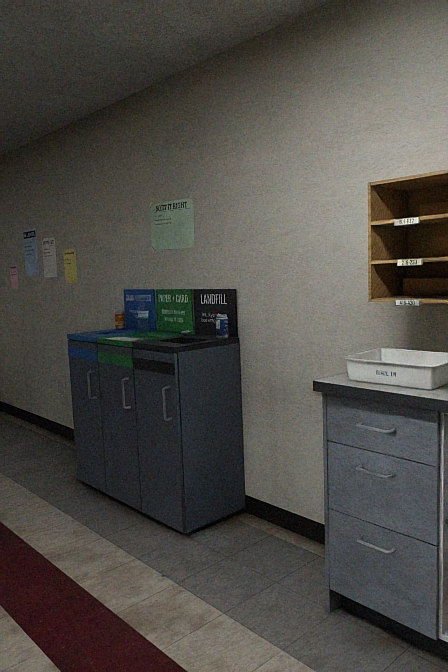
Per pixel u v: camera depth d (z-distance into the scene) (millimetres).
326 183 2467
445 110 2045
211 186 3021
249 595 2301
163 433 2829
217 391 2890
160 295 3438
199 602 2266
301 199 2579
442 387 1862
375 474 1886
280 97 2605
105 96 3488
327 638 2016
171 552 2681
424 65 2085
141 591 2361
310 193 2537
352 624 2089
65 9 2336
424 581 1839
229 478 2988
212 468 2899
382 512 1931
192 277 3223
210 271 3102
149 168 3416
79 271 4202
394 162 2216
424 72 2088
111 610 2235
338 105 2378
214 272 3078
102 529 2953
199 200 3106
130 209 3615
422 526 1823
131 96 3474
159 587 2386
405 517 1866
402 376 1880
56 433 4800
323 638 2017
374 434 1921
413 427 1808
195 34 2631
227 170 2917
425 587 1839
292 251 2652
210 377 2851
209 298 3102
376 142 2265
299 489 2783
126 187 3621
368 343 2395
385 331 2328
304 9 2420
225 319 2927
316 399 2640
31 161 4601
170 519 2866
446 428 1764
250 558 2597
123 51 2798
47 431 4884
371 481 1951
